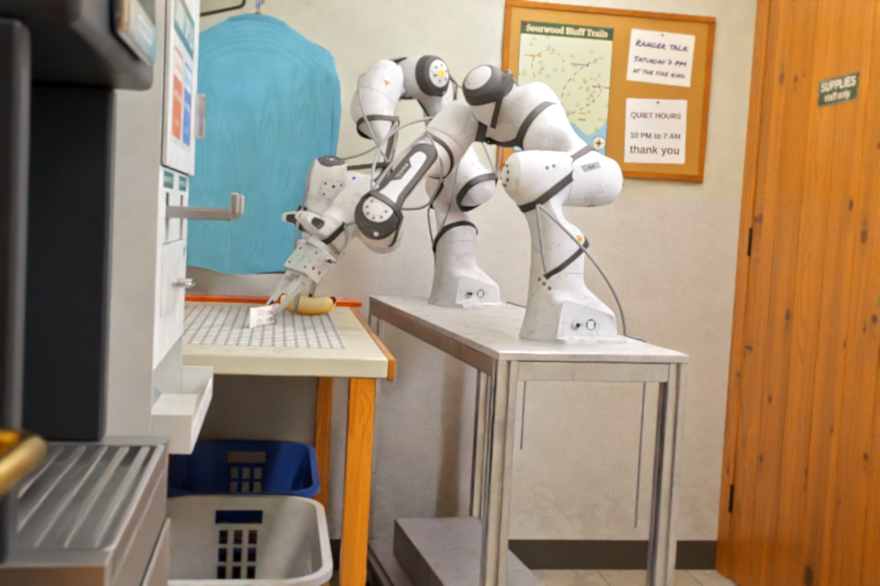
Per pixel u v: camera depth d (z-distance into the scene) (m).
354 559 1.820
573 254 2.051
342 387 3.130
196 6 1.574
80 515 0.887
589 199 2.070
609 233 3.228
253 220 2.725
